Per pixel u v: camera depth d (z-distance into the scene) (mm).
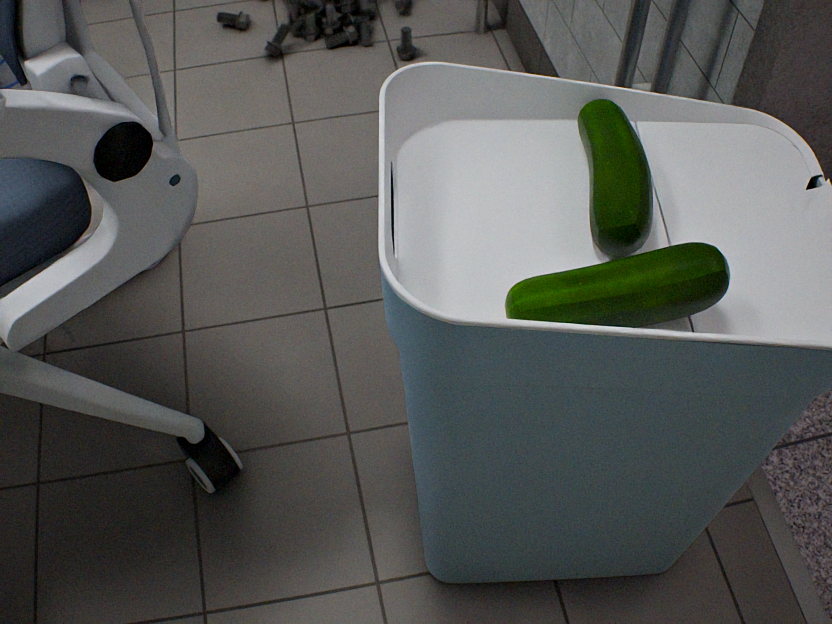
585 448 670
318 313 1194
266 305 1201
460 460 680
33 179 687
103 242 711
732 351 547
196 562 969
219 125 1434
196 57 1553
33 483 1024
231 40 1585
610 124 627
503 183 649
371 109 1461
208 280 1227
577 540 849
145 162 633
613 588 957
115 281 732
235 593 948
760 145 683
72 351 1147
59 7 603
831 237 622
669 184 652
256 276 1233
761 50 775
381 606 943
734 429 655
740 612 937
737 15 807
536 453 674
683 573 967
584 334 525
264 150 1395
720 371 566
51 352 1146
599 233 584
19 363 937
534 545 856
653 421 637
